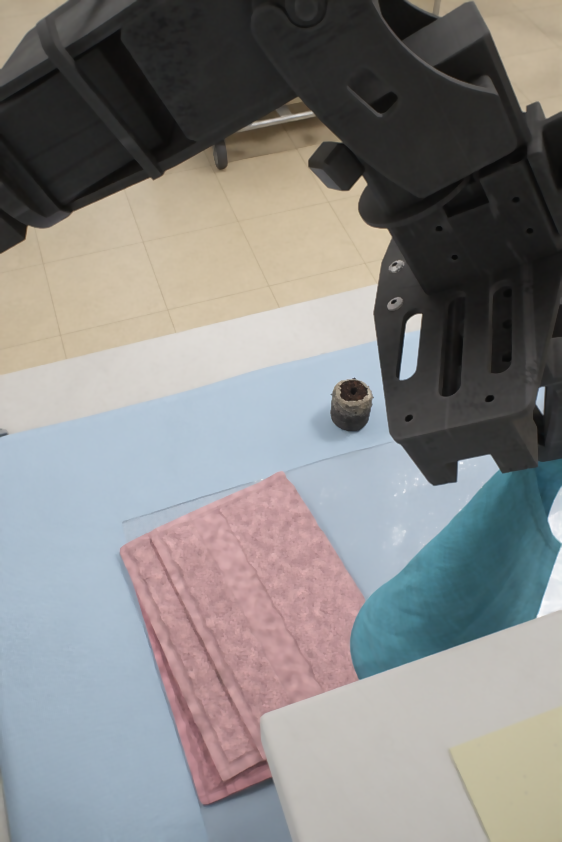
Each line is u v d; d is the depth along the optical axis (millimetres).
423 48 213
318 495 757
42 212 231
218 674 642
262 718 208
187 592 680
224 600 676
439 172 209
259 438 796
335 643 653
